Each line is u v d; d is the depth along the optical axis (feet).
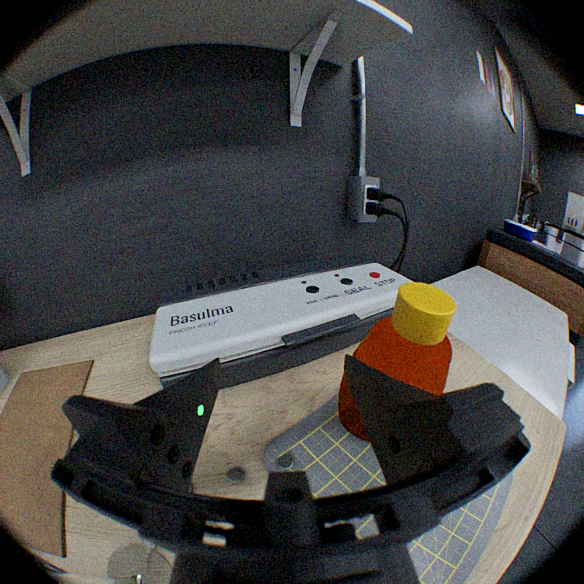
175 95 0.750
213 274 1.360
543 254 1.575
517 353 0.961
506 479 0.288
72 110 0.484
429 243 2.244
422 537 0.248
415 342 0.366
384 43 0.602
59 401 0.531
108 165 0.773
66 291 0.912
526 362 0.868
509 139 2.373
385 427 0.242
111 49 0.361
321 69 0.949
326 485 0.448
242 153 1.087
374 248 1.869
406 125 1.398
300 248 1.551
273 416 0.681
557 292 1.422
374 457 0.511
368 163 1.447
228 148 1.040
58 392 0.568
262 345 0.727
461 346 0.919
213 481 0.453
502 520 0.179
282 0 0.348
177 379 0.649
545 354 0.864
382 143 1.405
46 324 0.884
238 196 1.204
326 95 1.067
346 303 0.858
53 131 0.476
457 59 1.129
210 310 0.820
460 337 1.208
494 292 1.772
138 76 0.584
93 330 1.039
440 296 0.373
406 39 0.908
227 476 0.465
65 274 0.874
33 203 0.587
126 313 1.187
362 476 0.461
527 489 0.213
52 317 0.900
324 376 0.843
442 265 2.625
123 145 0.764
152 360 0.578
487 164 2.240
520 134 2.621
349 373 0.364
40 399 0.491
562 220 4.425
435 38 0.923
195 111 0.851
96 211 0.849
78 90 0.435
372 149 1.400
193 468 0.230
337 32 0.579
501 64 1.307
